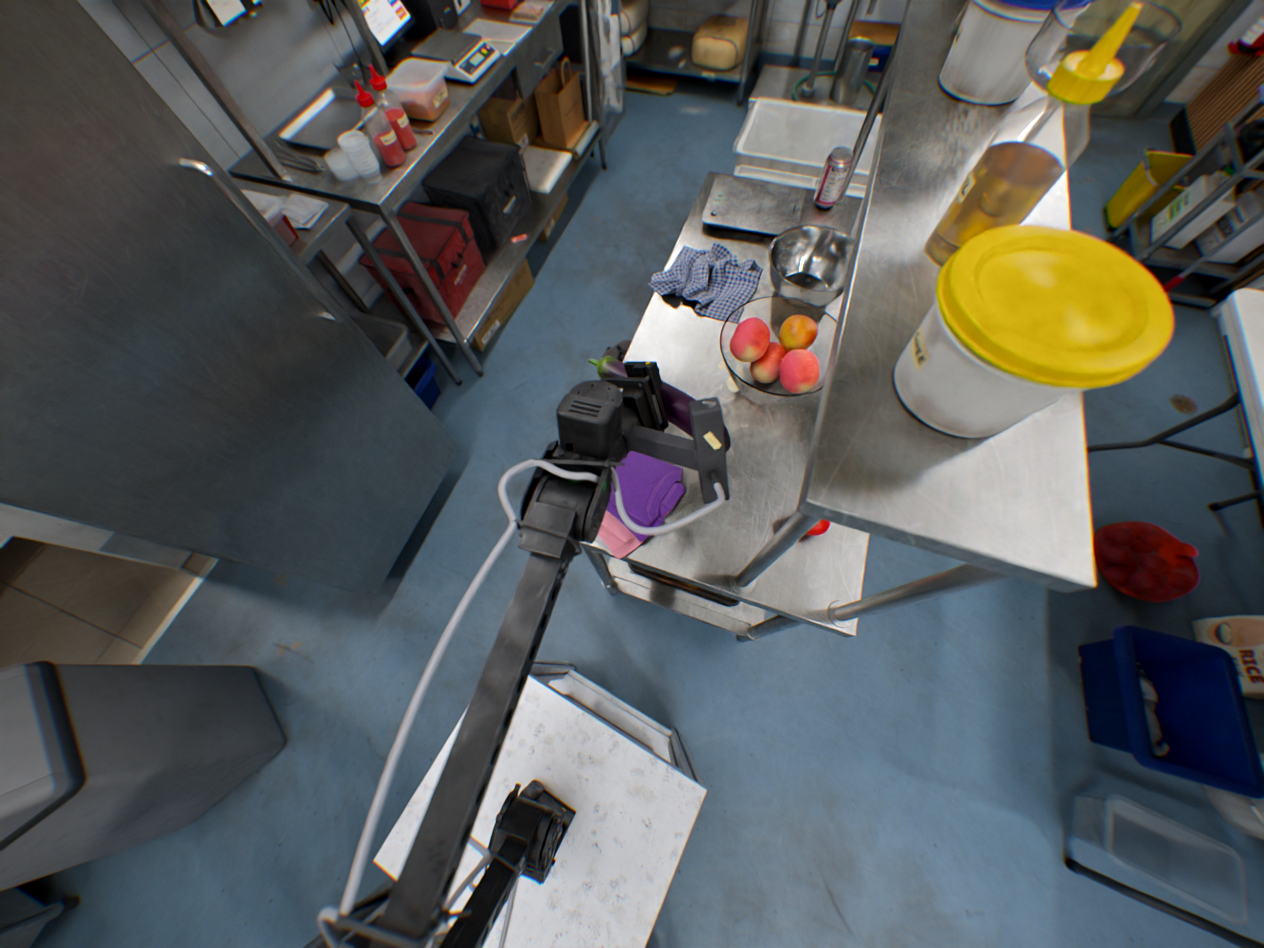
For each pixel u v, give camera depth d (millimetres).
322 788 1458
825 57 3039
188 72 1265
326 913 308
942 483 385
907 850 1335
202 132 1330
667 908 1300
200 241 819
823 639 1591
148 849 1407
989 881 1299
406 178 1372
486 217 1997
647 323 1074
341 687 1584
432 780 796
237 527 1041
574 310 2302
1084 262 334
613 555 855
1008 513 372
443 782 332
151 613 1722
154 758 1123
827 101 1977
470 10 1812
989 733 1452
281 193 1345
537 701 844
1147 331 299
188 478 914
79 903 1358
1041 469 387
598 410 424
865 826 1363
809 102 1979
